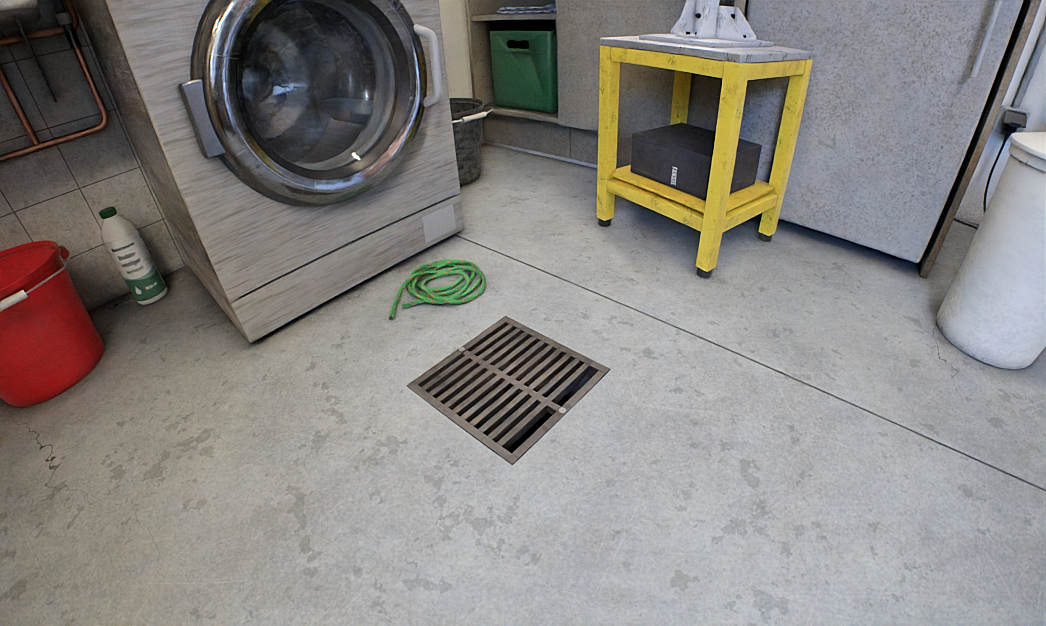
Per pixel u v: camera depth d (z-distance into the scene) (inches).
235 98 24.67
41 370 27.55
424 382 30.68
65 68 30.77
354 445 26.15
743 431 26.09
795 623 17.16
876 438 24.76
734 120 31.26
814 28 34.63
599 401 28.64
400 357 32.49
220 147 25.48
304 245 33.95
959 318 30.16
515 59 62.12
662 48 33.14
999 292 26.71
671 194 40.05
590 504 22.86
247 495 23.09
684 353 31.91
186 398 29.16
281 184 29.04
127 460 24.59
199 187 26.26
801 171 41.68
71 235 35.58
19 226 31.96
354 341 34.06
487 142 74.52
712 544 20.61
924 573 18.03
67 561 18.98
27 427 26.42
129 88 24.10
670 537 21.10
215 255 28.66
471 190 57.69
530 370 31.66
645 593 18.94
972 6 26.48
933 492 21.40
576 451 25.63
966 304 29.42
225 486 23.48
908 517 20.46
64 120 32.12
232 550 20.39
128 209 38.95
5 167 29.80
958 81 29.41
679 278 39.71
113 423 27.05
